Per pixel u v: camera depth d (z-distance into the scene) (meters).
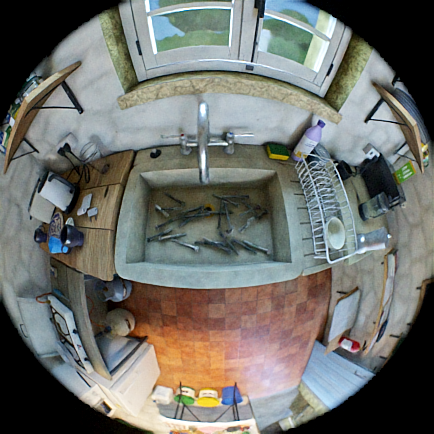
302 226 0.408
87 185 0.437
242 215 0.510
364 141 0.299
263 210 0.563
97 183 0.437
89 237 0.360
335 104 0.239
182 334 0.913
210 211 0.543
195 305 1.030
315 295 1.009
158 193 0.587
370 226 0.375
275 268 0.360
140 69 0.221
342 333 0.449
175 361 0.766
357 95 0.126
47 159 0.317
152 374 0.504
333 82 0.180
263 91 0.272
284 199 0.434
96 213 0.386
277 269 0.359
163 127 0.431
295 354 0.734
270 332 0.906
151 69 0.236
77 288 0.359
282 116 0.367
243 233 0.531
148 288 1.067
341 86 0.157
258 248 0.499
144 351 0.655
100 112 0.271
